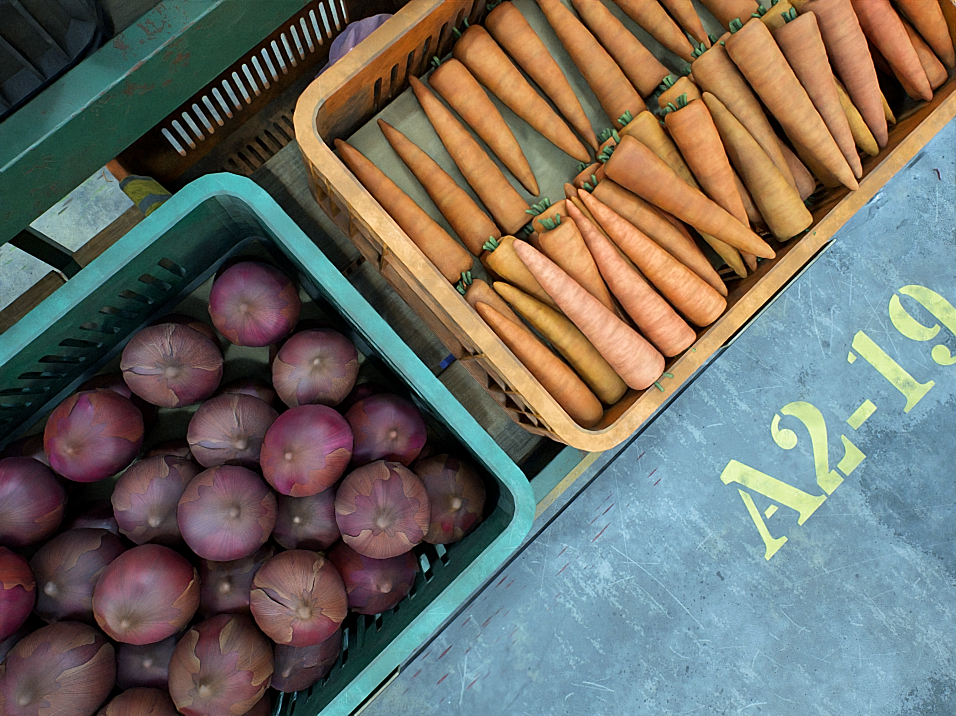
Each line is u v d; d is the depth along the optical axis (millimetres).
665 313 548
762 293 566
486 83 611
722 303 557
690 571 1167
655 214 562
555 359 549
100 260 487
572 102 615
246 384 610
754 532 1180
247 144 1114
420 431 561
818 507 1189
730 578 1165
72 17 414
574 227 534
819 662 1141
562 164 634
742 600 1159
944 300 1259
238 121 1106
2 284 1258
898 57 613
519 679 1134
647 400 548
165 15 418
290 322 555
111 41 413
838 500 1191
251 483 509
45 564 509
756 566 1169
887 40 612
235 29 460
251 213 543
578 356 564
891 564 1171
